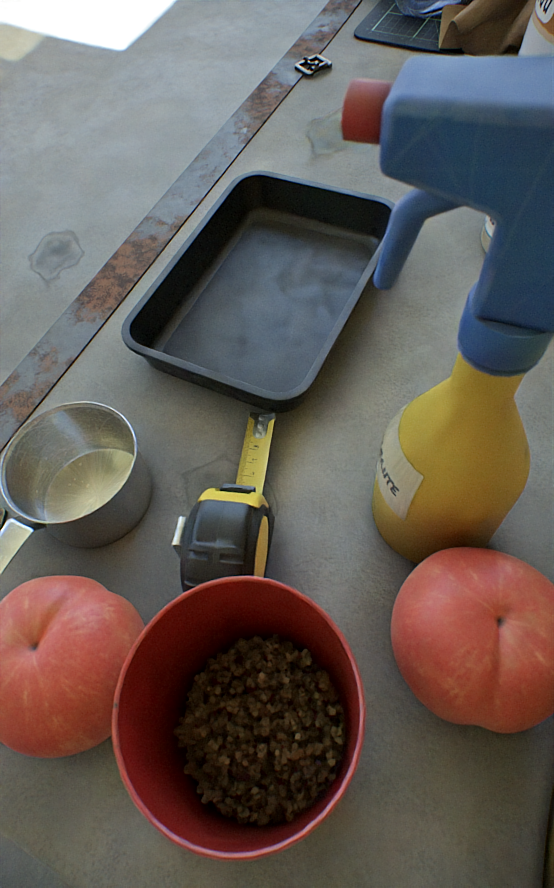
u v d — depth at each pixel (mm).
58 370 426
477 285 182
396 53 619
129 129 1528
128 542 351
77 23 1868
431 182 154
